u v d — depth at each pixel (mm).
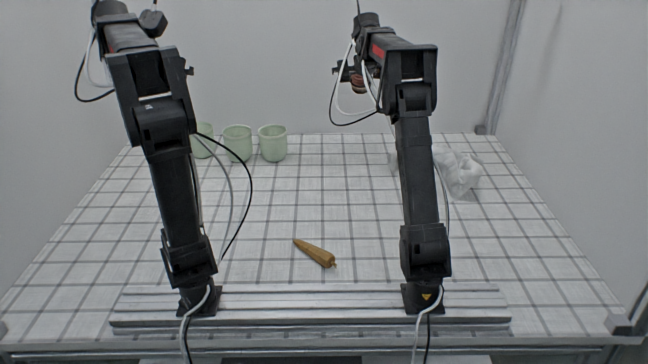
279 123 1448
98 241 1008
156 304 797
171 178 623
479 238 1007
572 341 789
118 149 1358
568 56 1013
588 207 941
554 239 1003
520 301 850
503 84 1349
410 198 741
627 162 822
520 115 1255
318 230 1035
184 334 731
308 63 1339
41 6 998
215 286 825
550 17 1091
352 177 1233
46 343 781
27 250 941
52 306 848
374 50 888
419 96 750
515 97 1287
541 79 1136
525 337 783
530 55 1194
